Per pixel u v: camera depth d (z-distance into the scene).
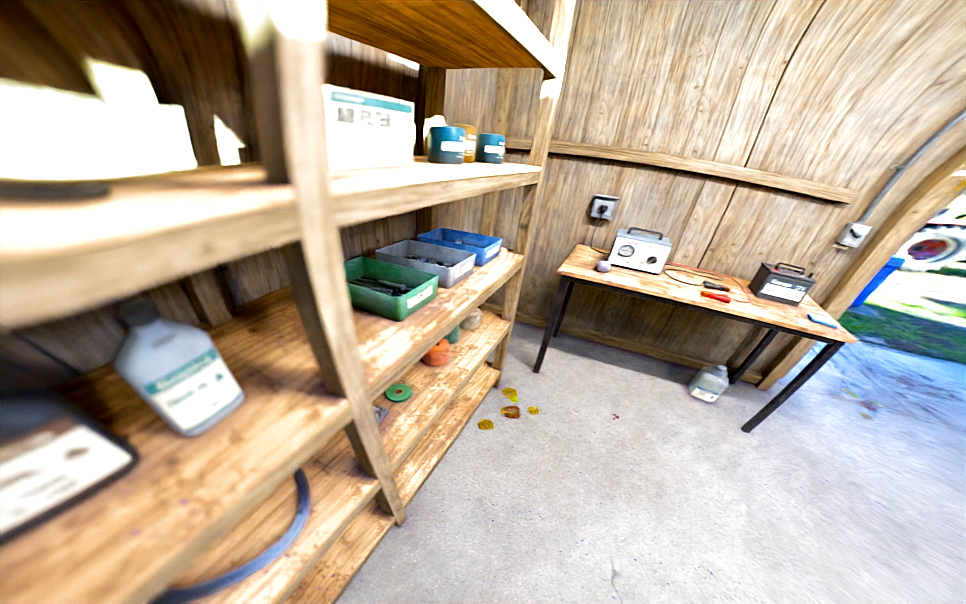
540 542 0.872
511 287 1.194
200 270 0.501
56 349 0.384
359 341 0.570
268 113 0.222
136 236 0.160
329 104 0.352
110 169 0.379
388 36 0.593
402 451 0.696
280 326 0.586
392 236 1.141
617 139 1.380
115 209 0.161
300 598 0.575
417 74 0.913
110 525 0.235
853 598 0.747
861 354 2.052
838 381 1.720
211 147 0.503
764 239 1.329
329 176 0.283
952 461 1.196
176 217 0.177
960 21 0.804
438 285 0.807
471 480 1.076
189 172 0.377
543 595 0.720
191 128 0.457
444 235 1.123
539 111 0.834
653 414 1.442
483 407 1.425
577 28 1.175
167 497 0.261
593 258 1.477
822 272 1.276
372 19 0.494
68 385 0.369
